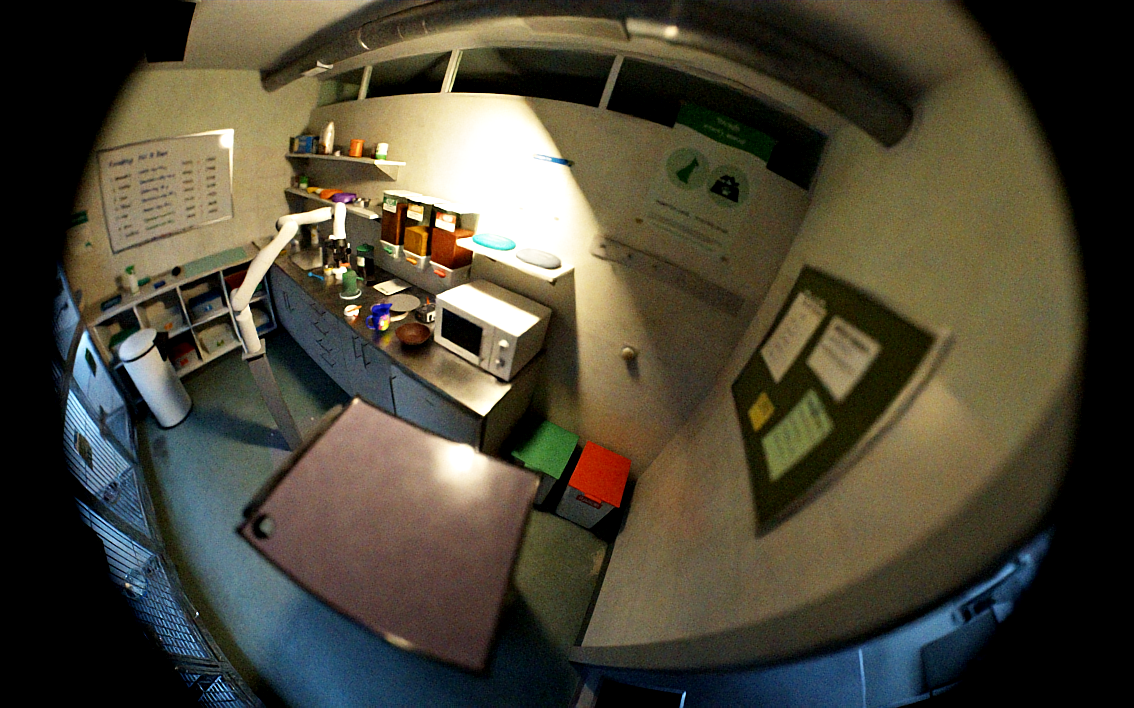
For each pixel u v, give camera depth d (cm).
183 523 45.9
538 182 122.2
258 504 35.9
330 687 38.2
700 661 35.7
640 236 118.1
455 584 45.0
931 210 25.9
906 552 15.5
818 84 36.7
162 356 67.1
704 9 36.0
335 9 45.9
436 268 139.8
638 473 176.7
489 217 138.3
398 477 61.3
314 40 67.0
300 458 51.3
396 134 133.6
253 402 133.1
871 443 32.0
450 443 76.4
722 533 63.9
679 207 106.9
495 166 125.2
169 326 82.6
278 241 82.0
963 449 13.9
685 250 113.7
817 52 31.0
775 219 94.0
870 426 33.5
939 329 22.7
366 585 36.7
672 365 137.7
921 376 24.8
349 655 56.2
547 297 146.3
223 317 149.9
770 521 47.5
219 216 115.0
